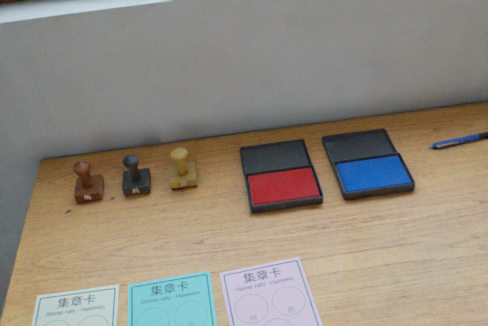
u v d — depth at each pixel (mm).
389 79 877
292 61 831
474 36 842
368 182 779
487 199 756
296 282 673
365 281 667
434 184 786
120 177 844
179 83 831
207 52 801
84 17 738
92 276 701
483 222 725
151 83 824
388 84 884
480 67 884
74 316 655
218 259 709
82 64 787
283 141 870
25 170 907
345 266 687
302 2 766
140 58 793
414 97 910
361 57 842
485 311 623
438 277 664
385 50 839
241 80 842
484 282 653
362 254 699
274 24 784
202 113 875
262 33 791
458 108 920
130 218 775
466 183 783
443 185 783
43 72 787
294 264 694
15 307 671
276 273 685
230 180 822
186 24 766
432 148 846
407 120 904
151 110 858
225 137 901
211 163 854
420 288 654
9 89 798
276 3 762
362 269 681
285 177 798
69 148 888
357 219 745
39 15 734
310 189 776
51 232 765
